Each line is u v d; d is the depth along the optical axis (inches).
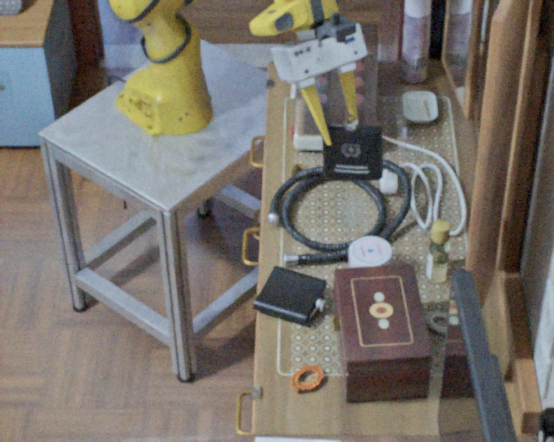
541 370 76.47
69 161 111.83
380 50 152.32
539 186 79.04
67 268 123.16
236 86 117.04
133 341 123.90
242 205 130.00
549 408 70.19
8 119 140.97
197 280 129.70
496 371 64.98
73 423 116.84
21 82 137.65
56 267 131.29
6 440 115.55
